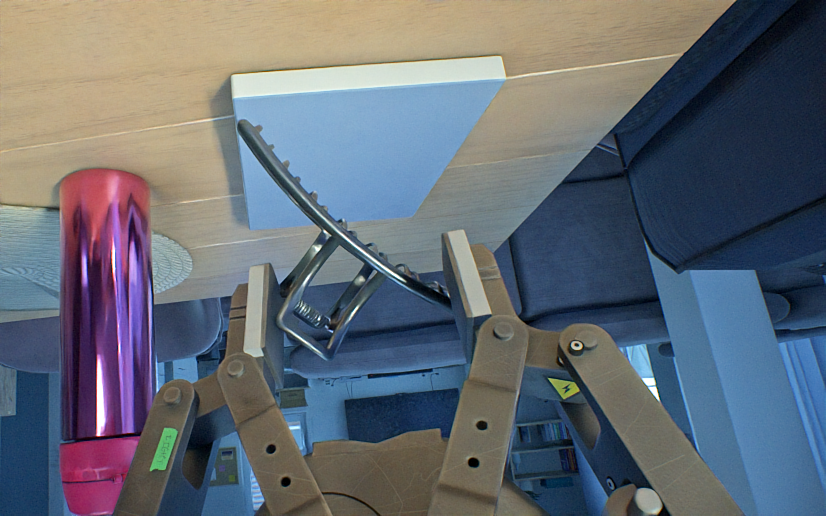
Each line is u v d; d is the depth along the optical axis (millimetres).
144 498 133
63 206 381
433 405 6839
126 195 382
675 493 106
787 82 296
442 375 6983
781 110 303
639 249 1659
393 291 1706
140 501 133
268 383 161
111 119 323
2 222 447
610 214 1693
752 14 314
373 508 119
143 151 364
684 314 1440
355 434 6856
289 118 311
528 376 141
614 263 1658
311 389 7114
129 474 138
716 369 1342
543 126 383
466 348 158
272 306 176
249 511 6922
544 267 1678
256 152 163
